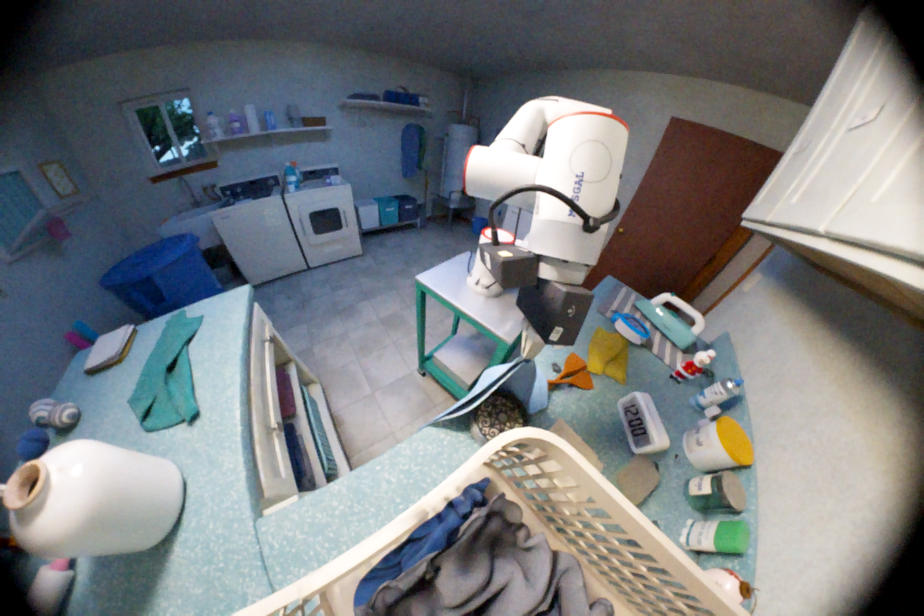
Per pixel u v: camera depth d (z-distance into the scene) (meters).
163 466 0.152
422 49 1.462
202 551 0.117
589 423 0.359
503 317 0.623
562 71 1.437
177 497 0.143
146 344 0.322
